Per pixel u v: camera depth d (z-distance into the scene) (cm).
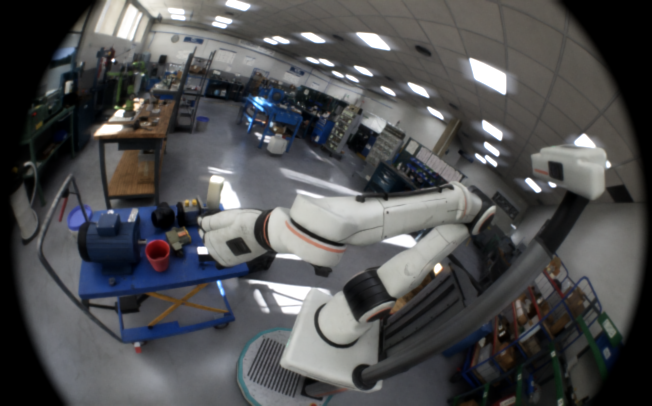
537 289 190.9
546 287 166.6
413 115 693.3
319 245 22.2
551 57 42.5
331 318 52.8
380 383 46.3
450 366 169.1
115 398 30.9
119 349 57.7
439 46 177.2
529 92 114.5
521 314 131.1
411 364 34.3
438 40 163.1
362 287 46.7
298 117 407.7
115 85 181.8
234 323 126.6
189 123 310.8
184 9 222.0
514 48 76.1
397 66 362.3
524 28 42.9
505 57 99.8
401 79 447.2
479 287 77.4
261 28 412.4
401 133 436.8
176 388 66.6
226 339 113.6
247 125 511.3
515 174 451.8
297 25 328.4
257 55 658.5
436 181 413.8
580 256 109.9
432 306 47.5
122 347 60.4
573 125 76.5
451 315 39.1
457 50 157.6
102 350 46.7
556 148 13.9
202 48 488.4
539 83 85.7
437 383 144.9
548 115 112.3
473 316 25.9
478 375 125.9
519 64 90.2
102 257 37.8
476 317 25.4
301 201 22.7
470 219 36.8
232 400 80.8
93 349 41.1
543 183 287.5
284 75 811.3
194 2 188.4
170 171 212.6
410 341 47.3
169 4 163.8
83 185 103.7
